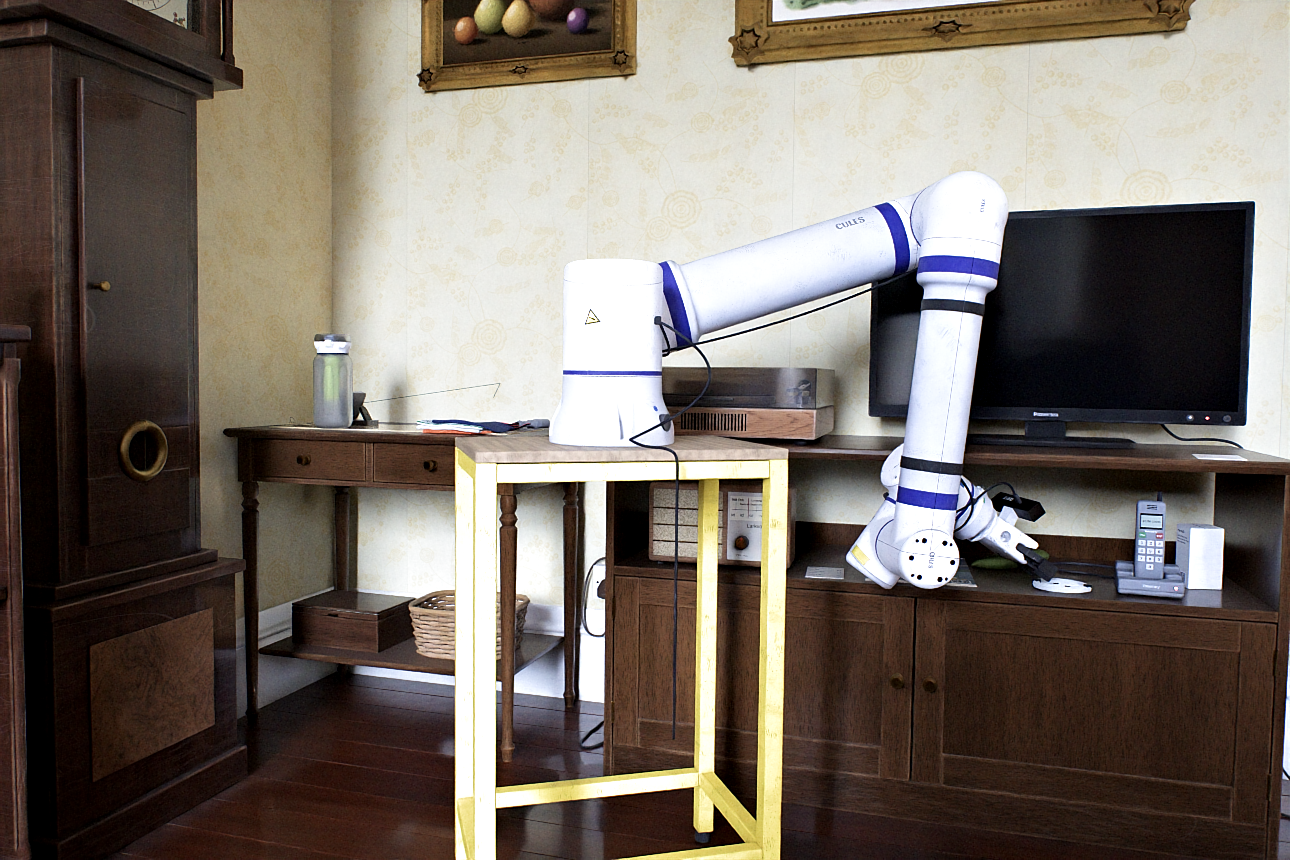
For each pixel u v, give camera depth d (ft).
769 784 4.872
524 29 8.306
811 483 7.838
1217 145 6.884
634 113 8.132
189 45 6.105
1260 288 6.846
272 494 8.322
